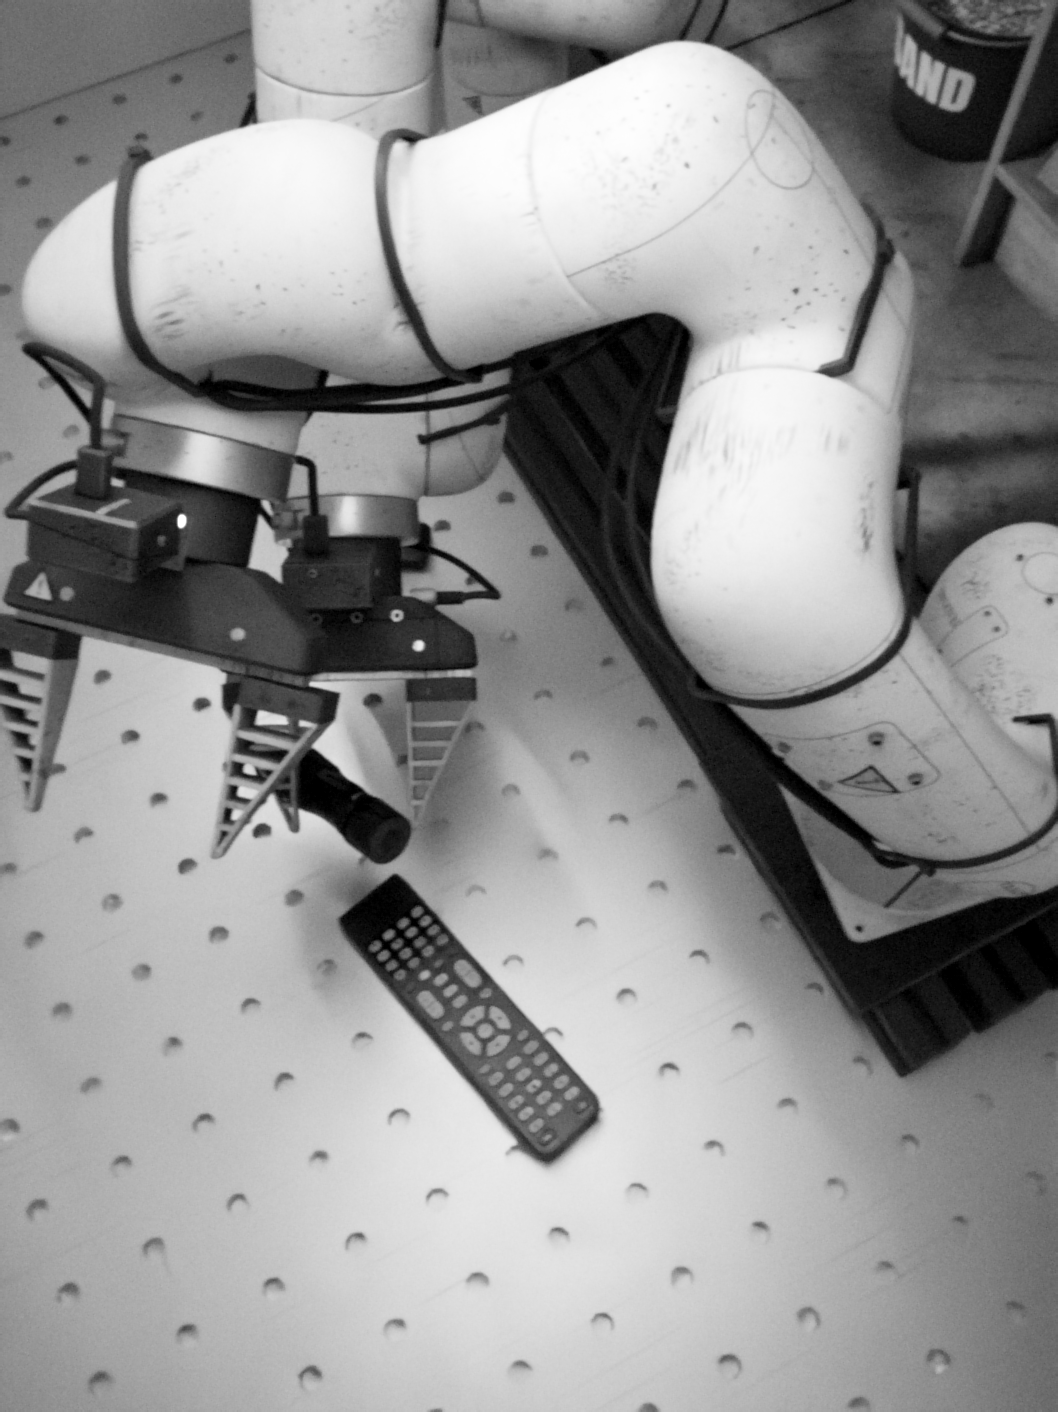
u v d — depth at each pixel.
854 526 0.464
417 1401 0.783
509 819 0.930
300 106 0.624
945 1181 0.831
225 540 0.603
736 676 0.490
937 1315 0.800
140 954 0.893
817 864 0.862
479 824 0.929
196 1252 0.817
